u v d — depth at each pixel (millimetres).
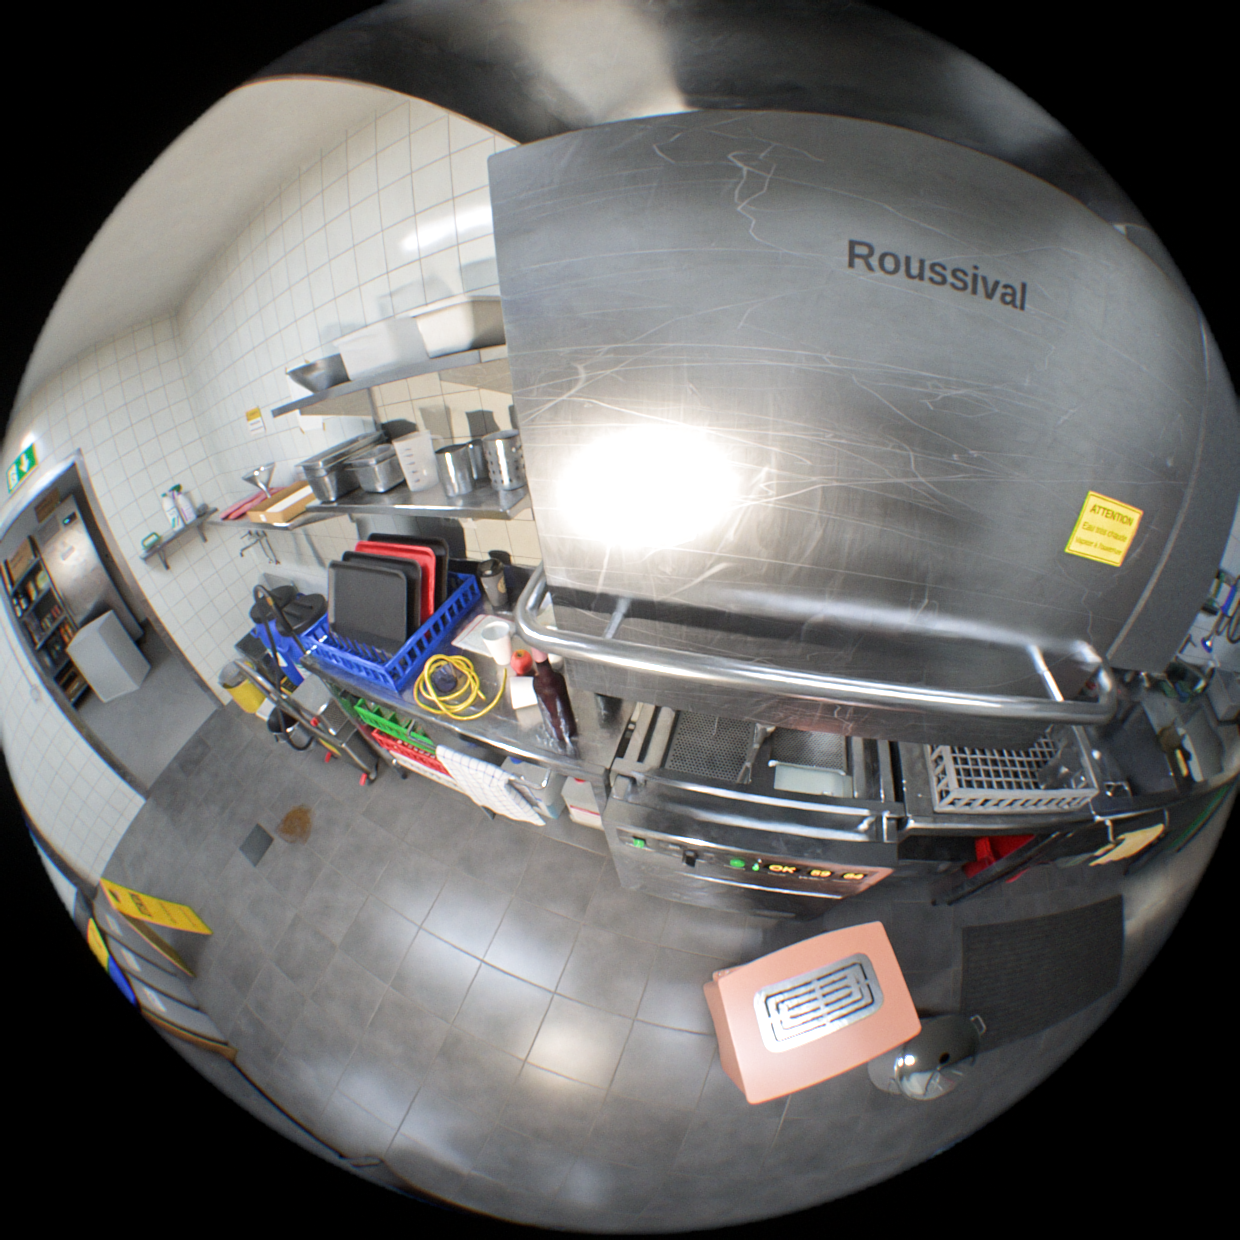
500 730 979
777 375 249
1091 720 232
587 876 1374
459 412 1140
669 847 799
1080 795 509
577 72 277
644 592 404
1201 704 502
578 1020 907
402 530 1545
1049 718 252
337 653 1097
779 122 135
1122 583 208
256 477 1296
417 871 1353
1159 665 482
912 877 1073
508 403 1080
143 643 2648
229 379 1328
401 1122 440
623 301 248
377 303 961
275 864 1248
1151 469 146
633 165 181
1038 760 688
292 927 1024
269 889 1137
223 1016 503
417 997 915
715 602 384
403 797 1645
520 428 335
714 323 241
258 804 1493
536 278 250
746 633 395
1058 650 276
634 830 786
